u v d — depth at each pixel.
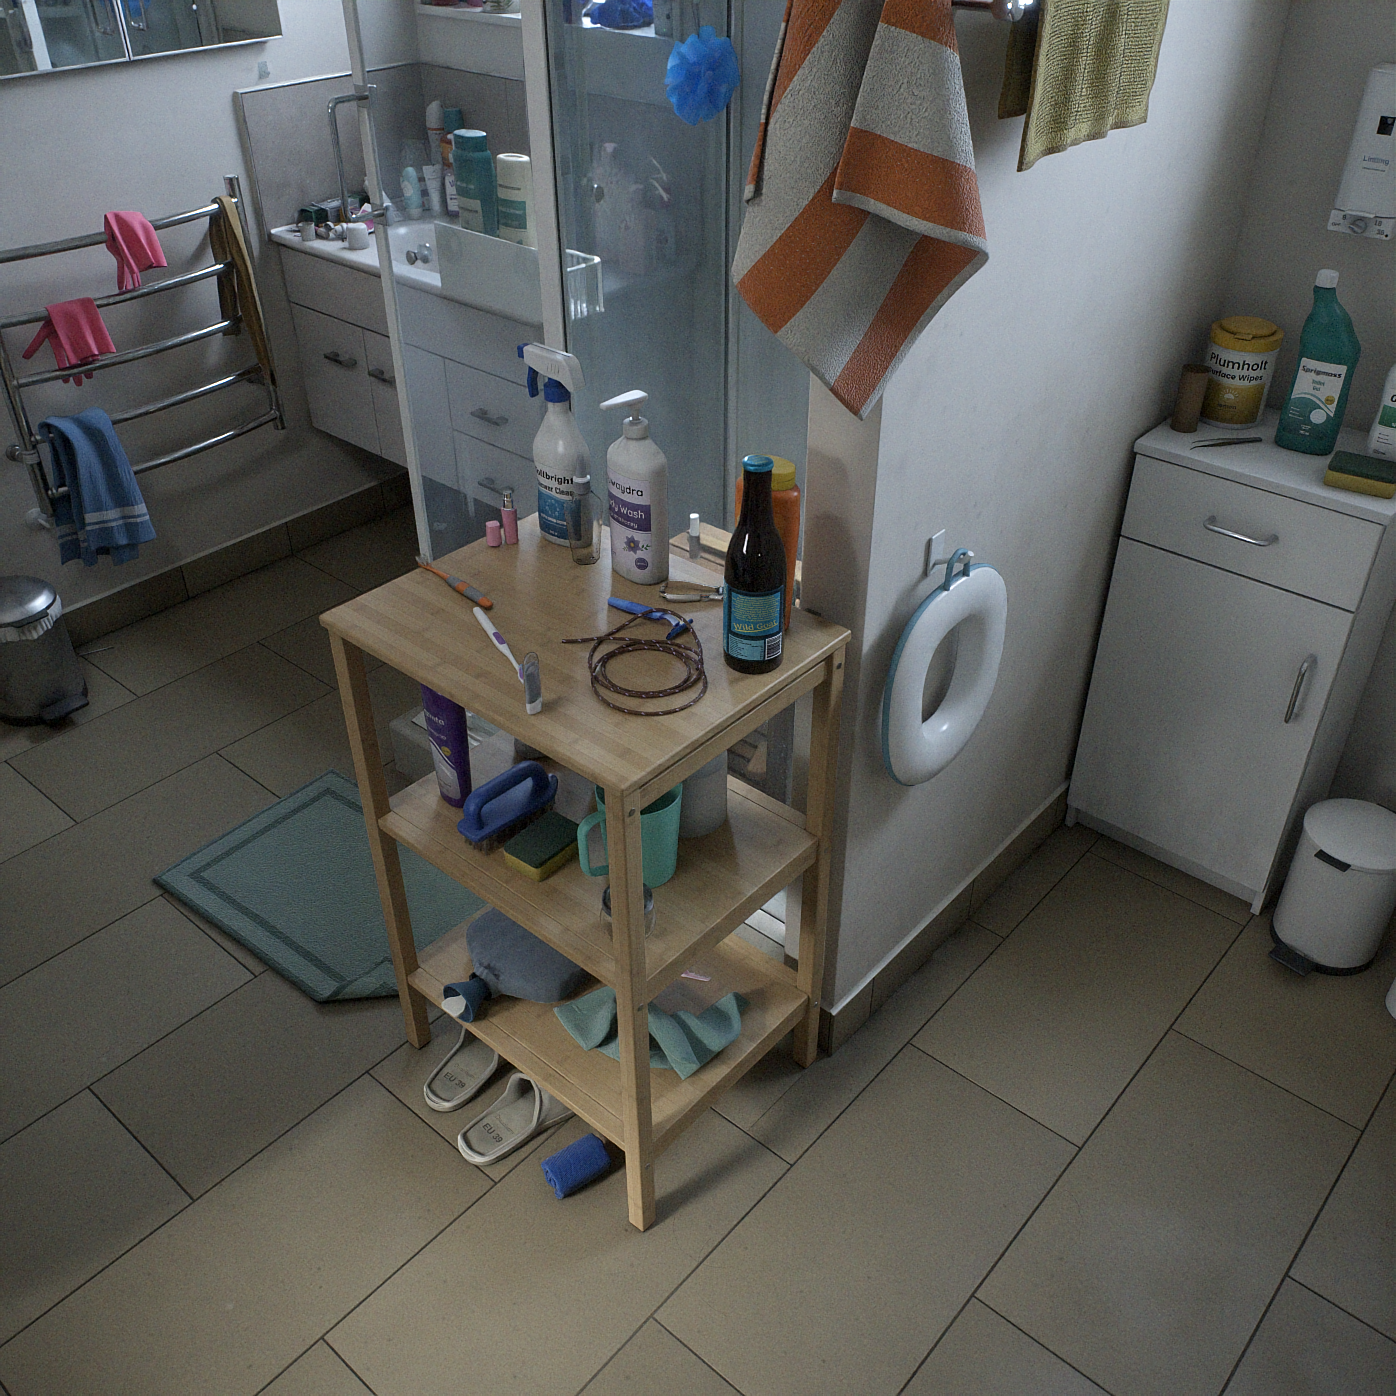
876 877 1.960
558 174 1.732
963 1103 1.997
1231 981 2.197
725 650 1.530
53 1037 2.109
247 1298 1.745
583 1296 1.745
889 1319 1.717
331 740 2.760
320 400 3.234
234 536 3.281
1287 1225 1.827
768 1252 1.796
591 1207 1.854
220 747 2.741
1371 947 2.181
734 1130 1.959
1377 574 1.965
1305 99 1.949
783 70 1.242
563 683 1.513
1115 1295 1.743
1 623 2.659
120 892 2.384
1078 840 2.490
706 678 1.512
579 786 1.867
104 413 2.769
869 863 1.921
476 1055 2.056
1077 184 1.618
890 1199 1.862
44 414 2.807
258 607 3.206
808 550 1.636
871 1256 1.791
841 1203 1.858
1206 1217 1.837
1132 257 1.822
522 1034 1.893
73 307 2.635
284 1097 2.011
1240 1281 1.759
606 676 1.516
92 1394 1.641
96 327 2.665
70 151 2.648
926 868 2.102
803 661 1.549
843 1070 2.049
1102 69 1.376
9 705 2.775
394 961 1.985
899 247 1.363
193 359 3.019
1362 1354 1.677
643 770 1.380
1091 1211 1.846
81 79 2.613
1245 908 2.339
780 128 1.258
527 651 1.569
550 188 1.734
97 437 2.761
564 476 1.716
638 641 1.574
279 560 3.399
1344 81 1.905
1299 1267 1.775
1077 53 1.321
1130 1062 2.059
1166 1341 1.692
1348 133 1.931
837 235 1.305
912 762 1.755
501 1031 1.898
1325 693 2.037
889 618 1.674
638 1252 1.797
